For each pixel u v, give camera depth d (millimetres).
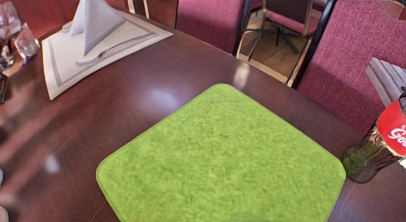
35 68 351
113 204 162
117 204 162
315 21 1257
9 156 188
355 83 421
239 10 602
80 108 254
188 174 187
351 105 450
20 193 155
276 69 1559
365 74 391
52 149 203
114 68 322
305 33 1133
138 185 178
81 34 449
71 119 240
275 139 214
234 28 644
